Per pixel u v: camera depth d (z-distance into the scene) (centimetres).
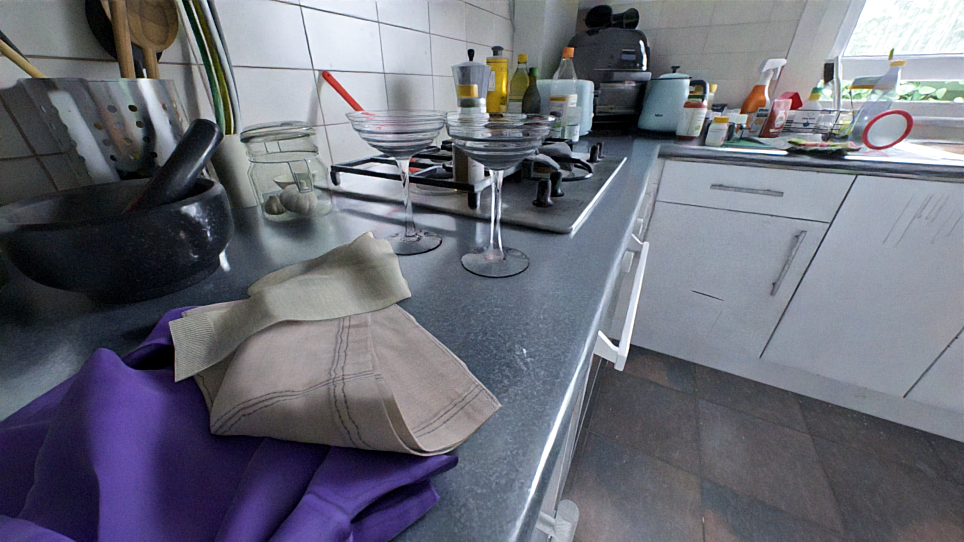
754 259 117.0
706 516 95.3
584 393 59.2
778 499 99.2
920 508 97.1
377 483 14.7
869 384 116.6
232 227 34.9
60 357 24.0
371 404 16.1
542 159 63.9
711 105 143.3
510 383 21.9
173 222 27.9
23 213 28.2
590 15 130.7
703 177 113.9
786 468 107.3
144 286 29.0
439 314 28.6
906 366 109.6
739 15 135.4
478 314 28.6
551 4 128.8
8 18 34.9
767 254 114.6
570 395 21.7
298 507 12.9
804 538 90.6
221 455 17.4
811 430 119.2
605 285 33.2
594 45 125.2
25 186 38.2
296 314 24.2
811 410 126.5
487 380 22.2
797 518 95.0
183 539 13.9
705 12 139.6
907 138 127.5
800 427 120.3
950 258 94.6
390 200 56.2
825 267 108.7
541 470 17.3
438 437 17.8
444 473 16.8
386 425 15.4
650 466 107.8
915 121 123.5
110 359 19.5
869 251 102.0
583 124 119.3
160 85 37.3
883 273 102.6
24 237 23.7
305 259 37.8
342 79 70.9
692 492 100.9
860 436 117.1
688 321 137.0
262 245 41.1
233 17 51.8
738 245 117.5
